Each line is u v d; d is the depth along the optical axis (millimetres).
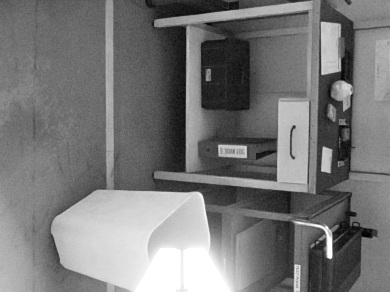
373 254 2460
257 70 2737
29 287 1783
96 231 1712
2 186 1665
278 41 2662
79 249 1784
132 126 2265
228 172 2870
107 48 2094
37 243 1807
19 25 1698
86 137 2007
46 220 1840
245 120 2793
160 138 2465
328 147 2091
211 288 162
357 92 2411
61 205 1903
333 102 2129
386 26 2304
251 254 2155
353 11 2445
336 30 2106
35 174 1786
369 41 2368
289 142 2009
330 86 2078
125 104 2215
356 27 2373
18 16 1693
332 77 2099
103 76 2080
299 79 2612
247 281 2129
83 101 1983
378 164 2378
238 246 2063
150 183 2407
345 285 1994
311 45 1956
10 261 1706
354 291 2520
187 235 1972
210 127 2516
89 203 1921
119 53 2164
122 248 1637
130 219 1708
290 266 2698
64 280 1933
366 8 2412
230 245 2000
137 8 2261
